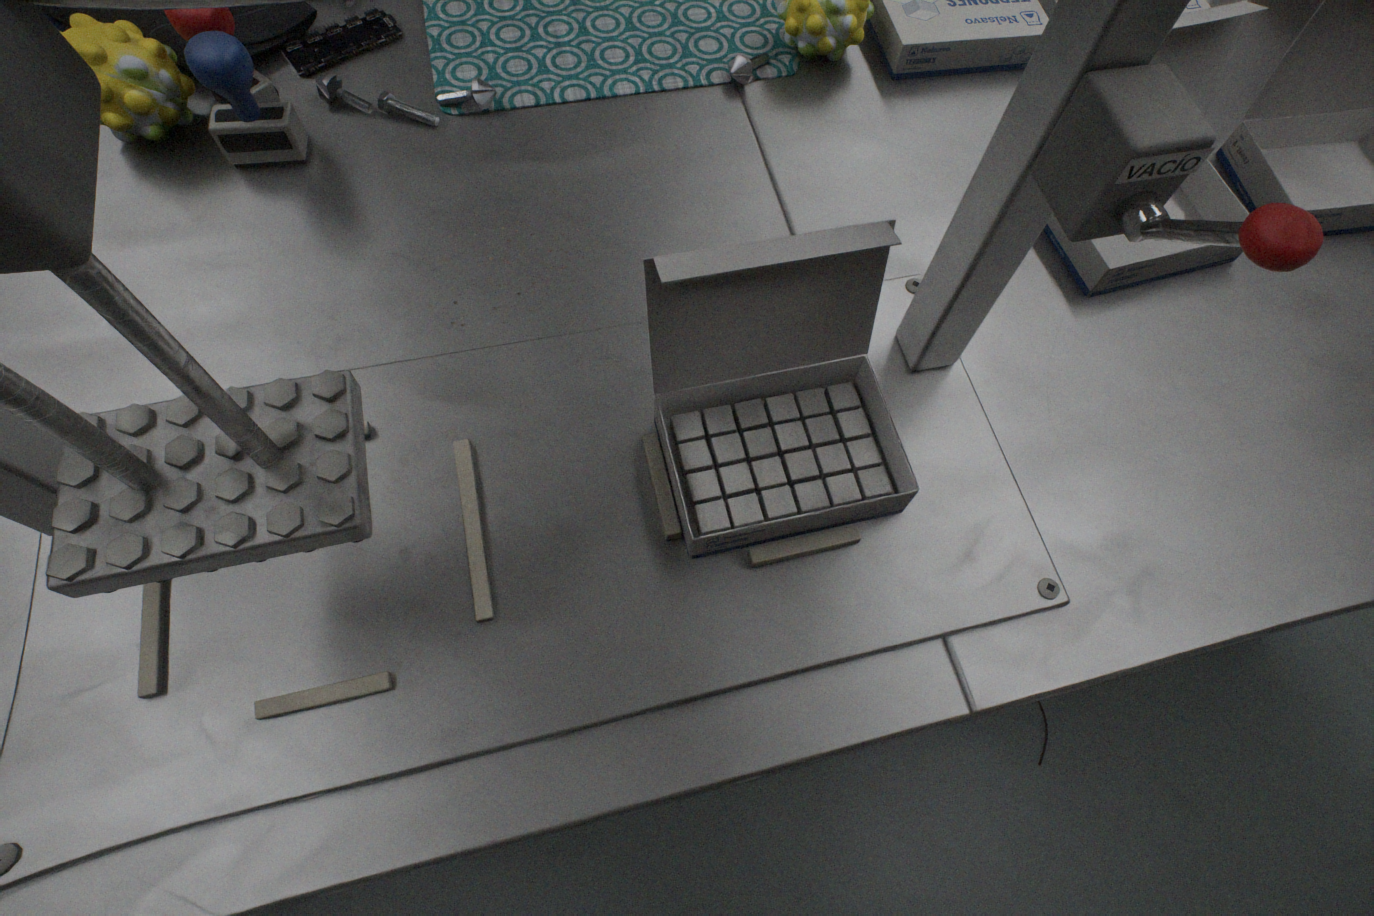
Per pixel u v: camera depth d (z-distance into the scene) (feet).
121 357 1.474
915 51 1.889
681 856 3.659
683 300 1.238
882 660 1.331
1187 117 0.906
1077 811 3.865
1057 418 1.564
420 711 1.220
